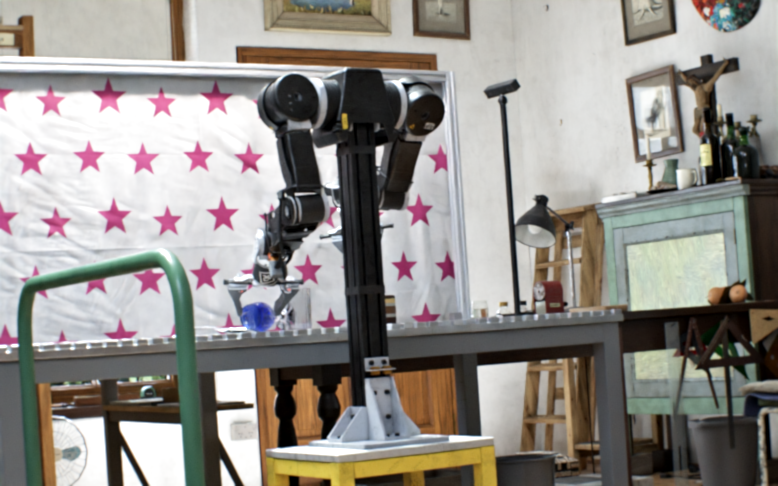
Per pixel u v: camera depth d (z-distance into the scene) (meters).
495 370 7.816
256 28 7.296
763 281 6.086
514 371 7.877
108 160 3.916
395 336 3.472
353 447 3.035
